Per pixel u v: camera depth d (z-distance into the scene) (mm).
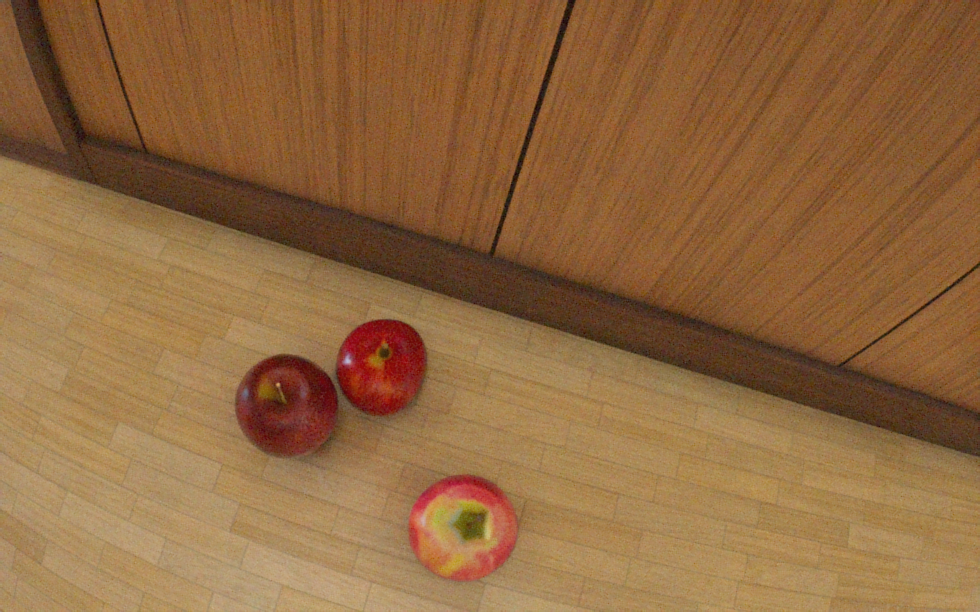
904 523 597
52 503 488
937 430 611
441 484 493
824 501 597
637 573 546
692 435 608
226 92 471
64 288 573
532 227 525
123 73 475
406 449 565
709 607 540
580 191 473
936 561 582
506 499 497
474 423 583
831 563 571
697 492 585
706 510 579
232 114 493
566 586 534
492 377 604
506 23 362
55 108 516
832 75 328
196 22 412
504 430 585
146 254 602
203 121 509
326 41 405
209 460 533
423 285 624
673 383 628
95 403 534
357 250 599
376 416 542
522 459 576
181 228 619
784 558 568
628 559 551
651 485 582
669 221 475
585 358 625
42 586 452
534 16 353
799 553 571
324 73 432
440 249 569
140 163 564
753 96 358
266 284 609
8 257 574
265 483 533
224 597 487
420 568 524
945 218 386
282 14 392
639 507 572
